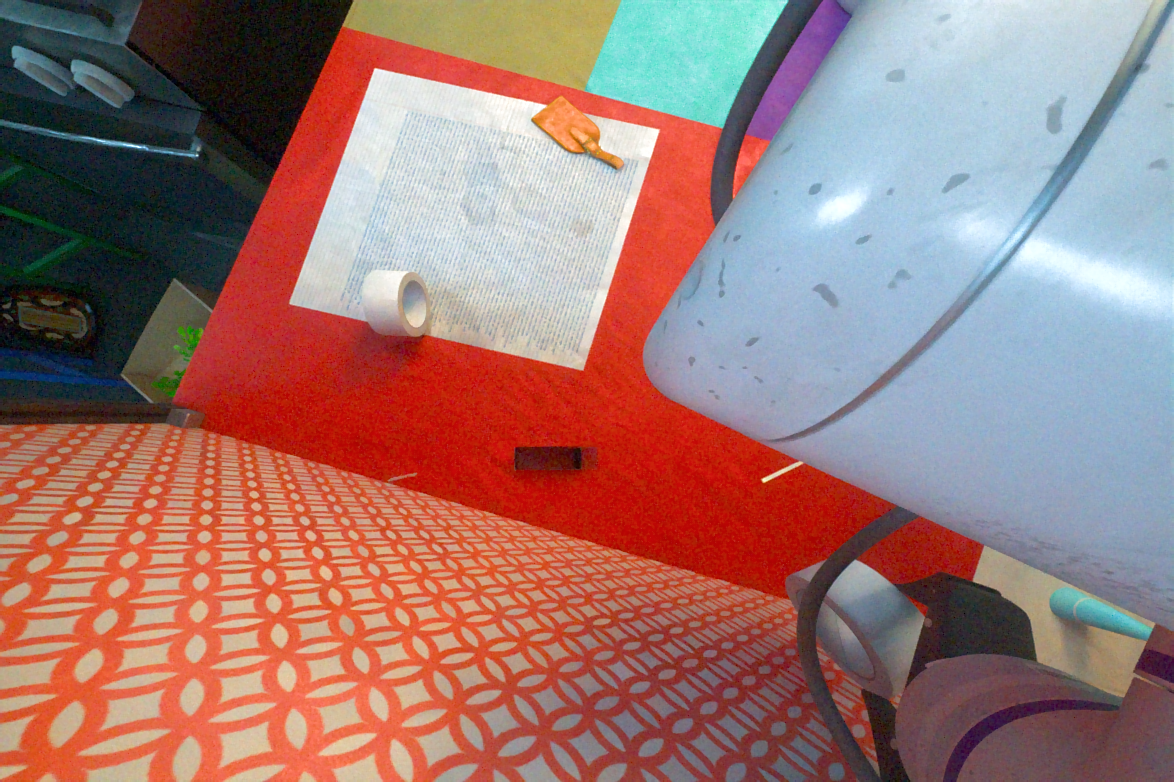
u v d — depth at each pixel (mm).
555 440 618
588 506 611
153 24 532
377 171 642
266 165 755
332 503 473
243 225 1066
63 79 590
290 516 408
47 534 276
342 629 265
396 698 222
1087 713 125
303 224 639
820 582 172
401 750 193
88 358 1400
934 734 152
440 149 646
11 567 238
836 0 656
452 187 642
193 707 185
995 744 128
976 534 71
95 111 628
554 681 273
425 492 614
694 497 612
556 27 658
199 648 218
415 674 244
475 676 257
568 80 652
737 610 500
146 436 520
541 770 204
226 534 340
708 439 617
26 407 444
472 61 655
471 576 390
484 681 255
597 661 310
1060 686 144
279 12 679
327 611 279
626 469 614
